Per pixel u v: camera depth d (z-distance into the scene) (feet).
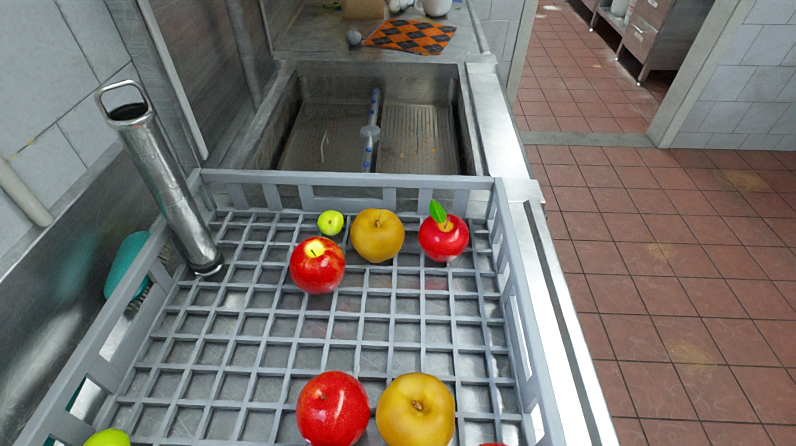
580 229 6.327
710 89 7.059
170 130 2.379
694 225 6.391
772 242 6.129
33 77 1.556
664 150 7.883
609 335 5.003
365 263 2.063
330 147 3.607
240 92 3.145
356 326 1.802
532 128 8.461
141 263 1.648
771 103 7.192
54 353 1.606
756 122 7.470
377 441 1.463
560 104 9.199
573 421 1.513
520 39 6.558
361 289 1.895
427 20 4.676
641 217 6.523
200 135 2.513
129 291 1.577
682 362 4.749
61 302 1.632
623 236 6.218
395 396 1.318
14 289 1.433
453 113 4.148
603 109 9.035
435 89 4.028
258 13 3.465
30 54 1.541
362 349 1.722
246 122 3.240
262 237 2.194
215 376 1.637
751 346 4.896
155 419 1.518
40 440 1.204
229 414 1.531
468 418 1.489
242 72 3.171
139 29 1.967
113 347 1.728
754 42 6.470
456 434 1.480
